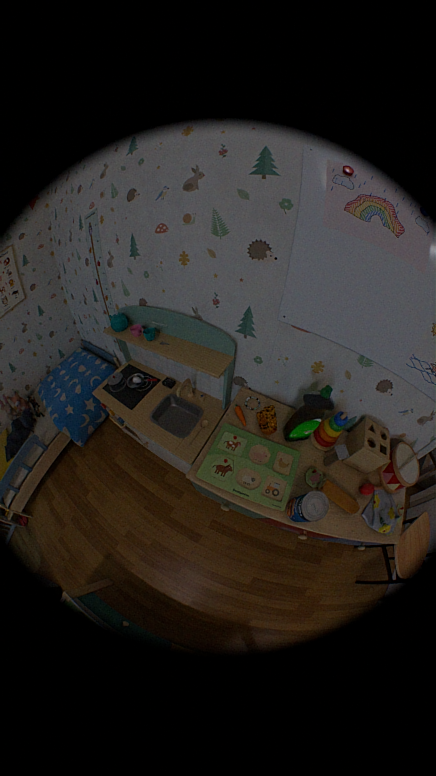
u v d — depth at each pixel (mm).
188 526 864
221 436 599
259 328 558
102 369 1181
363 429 492
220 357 652
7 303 526
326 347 480
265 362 641
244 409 690
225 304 554
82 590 231
